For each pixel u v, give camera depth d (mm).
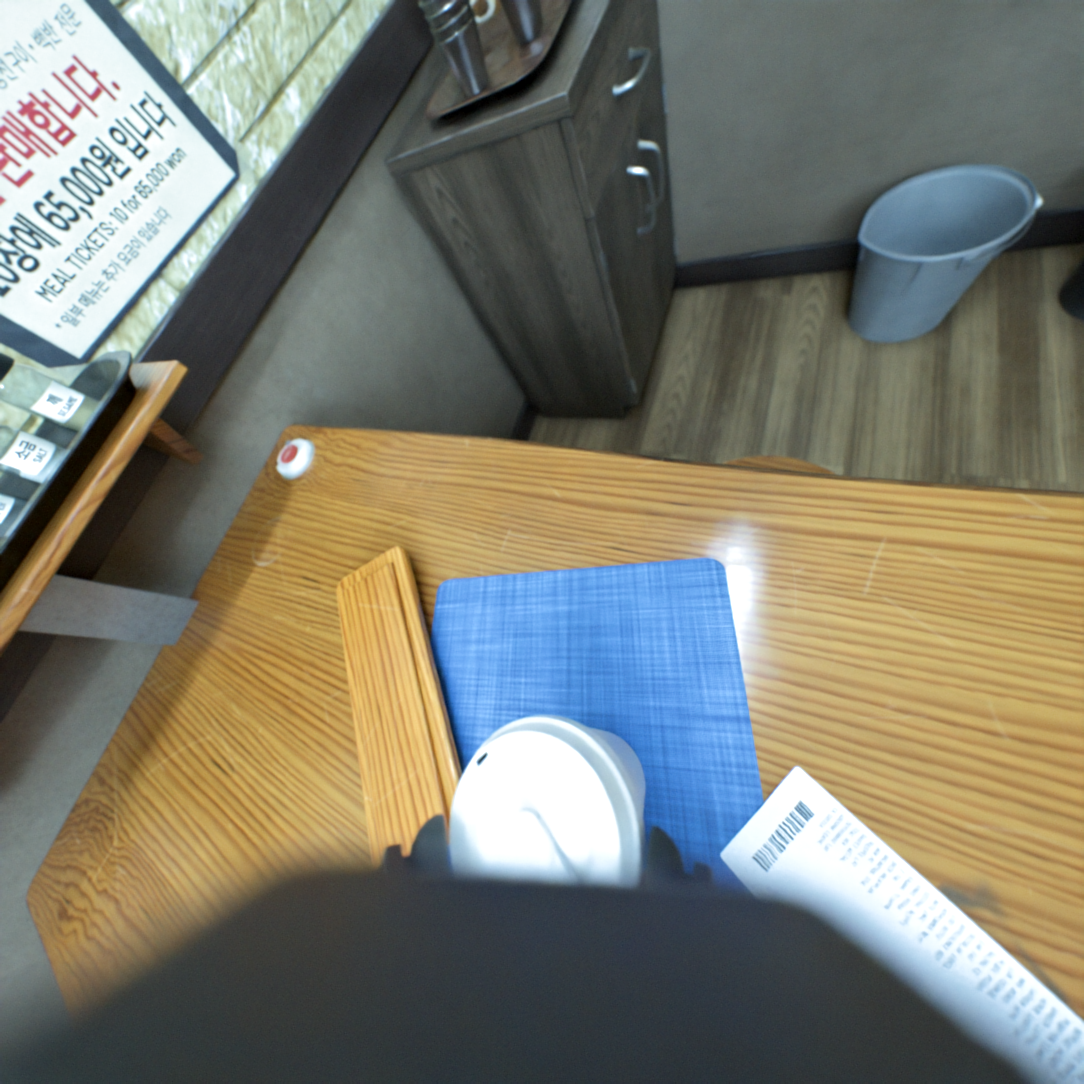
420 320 903
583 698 313
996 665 234
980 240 909
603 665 316
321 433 602
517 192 712
